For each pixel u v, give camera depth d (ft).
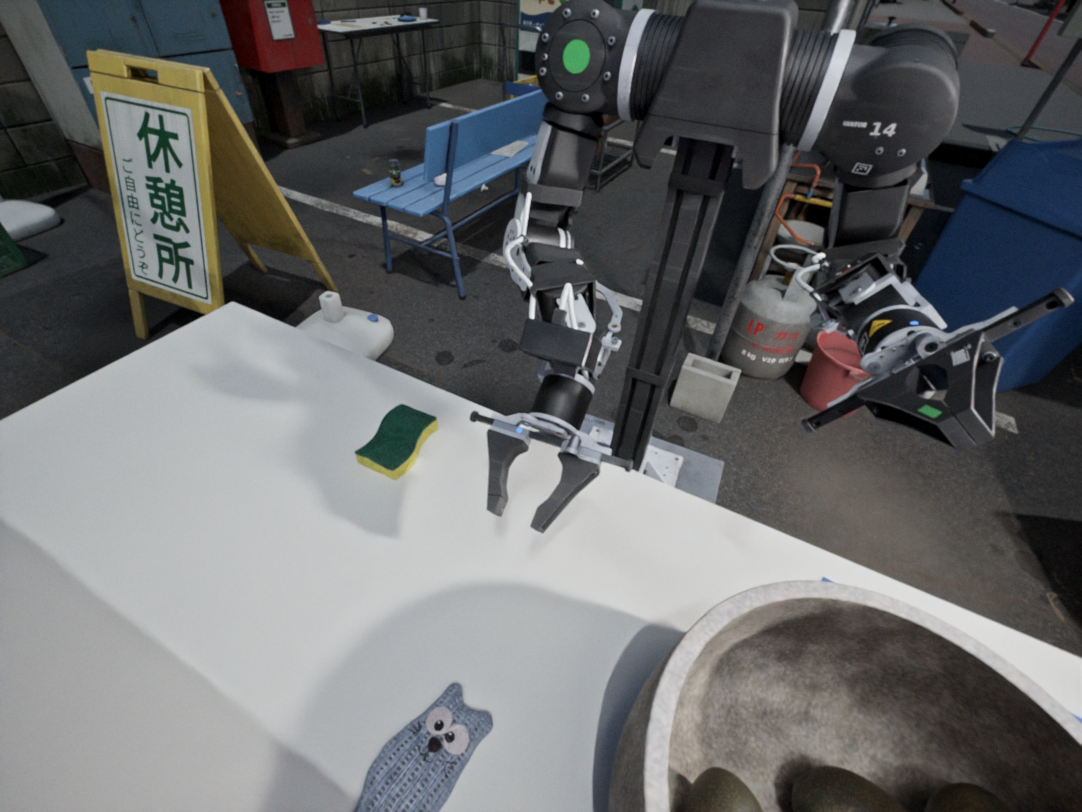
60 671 1.573
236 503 2.060
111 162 5.676
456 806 1.380
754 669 1.548
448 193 6.739
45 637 1.644
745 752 1.456
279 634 1.689
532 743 1.497
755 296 6.066
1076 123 17.347
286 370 2.691
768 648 1.514
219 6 9.723
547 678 1.632
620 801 1.079
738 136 1.652
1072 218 5.174
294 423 2.408
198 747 1.447
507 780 1.428
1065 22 13.197
